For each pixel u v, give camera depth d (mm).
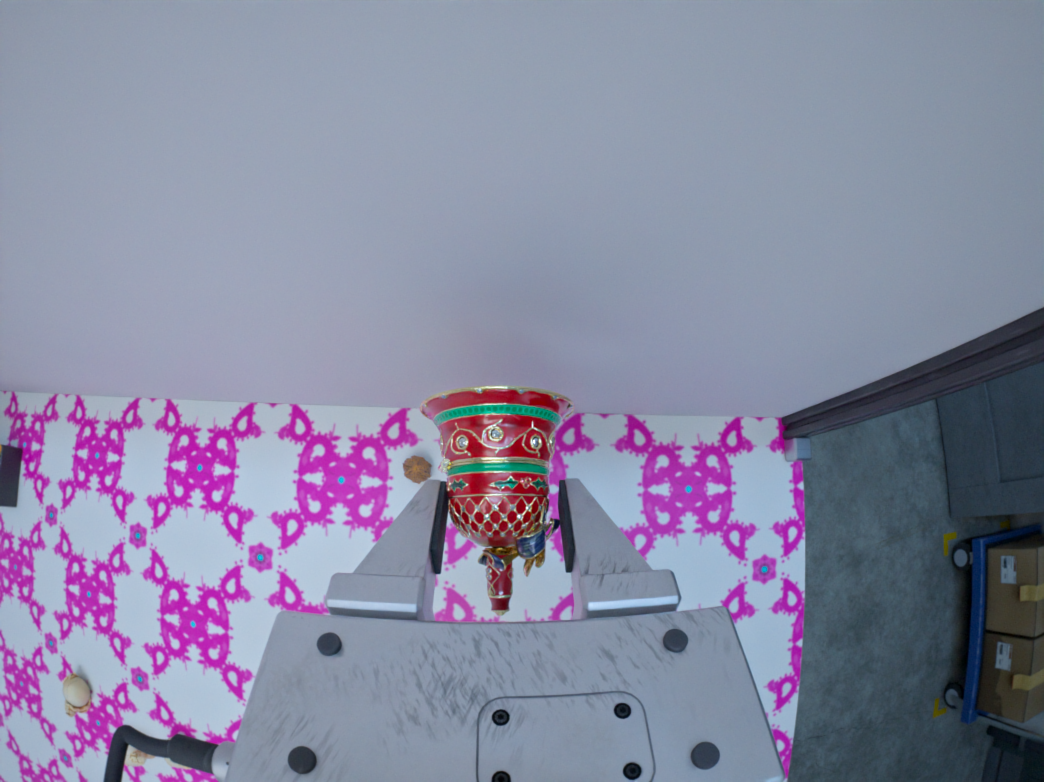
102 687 296
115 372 279
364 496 356
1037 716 872
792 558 354
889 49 56
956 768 1011
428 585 131
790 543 357
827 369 243
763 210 111
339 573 121
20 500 332
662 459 371
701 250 134
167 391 337
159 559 333
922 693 1100
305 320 194
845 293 151
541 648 100
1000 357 160
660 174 102
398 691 89
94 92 62
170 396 357
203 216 113
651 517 360
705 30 62
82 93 61
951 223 99
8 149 66
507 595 150
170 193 100
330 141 91
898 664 1130
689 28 62
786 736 315
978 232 100
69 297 153
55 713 280
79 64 54
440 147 95
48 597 312
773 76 69
